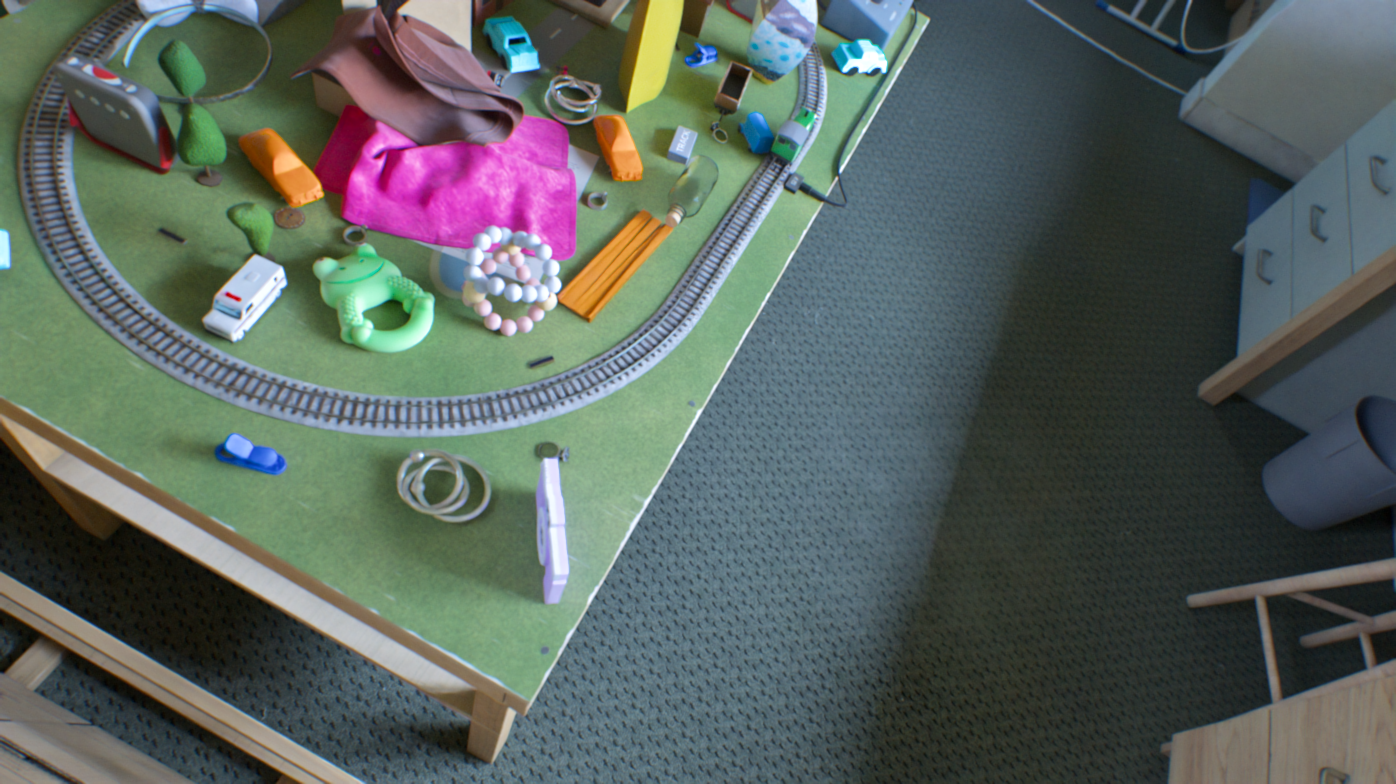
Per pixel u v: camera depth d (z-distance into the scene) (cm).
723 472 162.9
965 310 205.6
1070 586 171.7
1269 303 212.6
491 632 64.2
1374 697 119.4
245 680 122.5
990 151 243.2
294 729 121.1
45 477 110.0
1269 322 208.1
